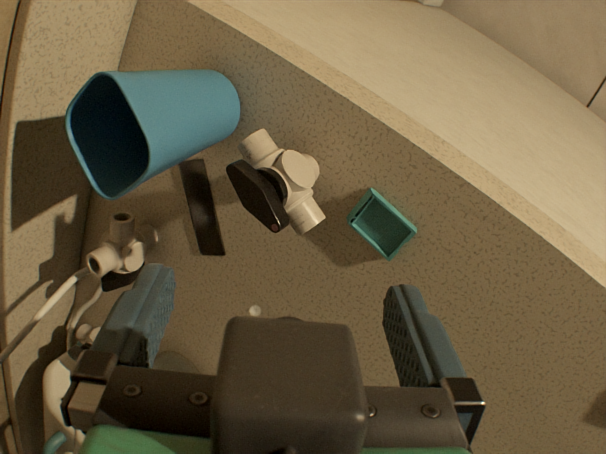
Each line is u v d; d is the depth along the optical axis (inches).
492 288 11.59
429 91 17.49
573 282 10.53
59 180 15.41
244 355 3.45
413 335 5.80
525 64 39.11
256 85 12.57
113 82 10.59
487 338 12.13
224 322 16.51
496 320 11.83
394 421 3.97
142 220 16.61
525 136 19.15
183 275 16.62
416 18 30.10
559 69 39.05
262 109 12.76
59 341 21.73
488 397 12.74
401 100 15.21
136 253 15.39
